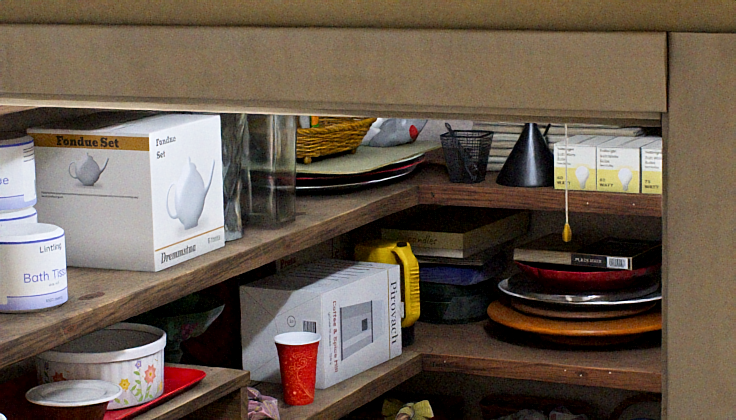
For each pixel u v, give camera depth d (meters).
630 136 3.574
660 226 3.862
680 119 1.508
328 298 3.352
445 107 1.602
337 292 3.376
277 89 1.654
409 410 3.654
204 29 1.670
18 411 2.833
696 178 1.508
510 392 4.058
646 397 3.782
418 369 3.591
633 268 3.564
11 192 2.726
